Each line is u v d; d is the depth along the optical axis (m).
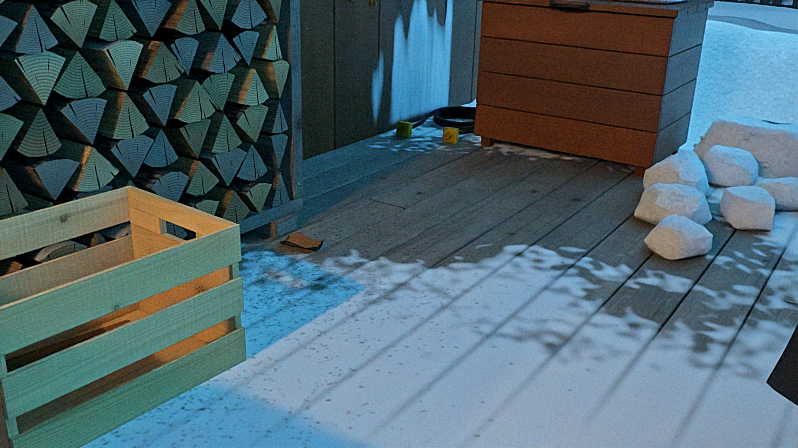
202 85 1.789
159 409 1.350
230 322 1.480
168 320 1.329
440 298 1.775
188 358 1.387
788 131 2.699
